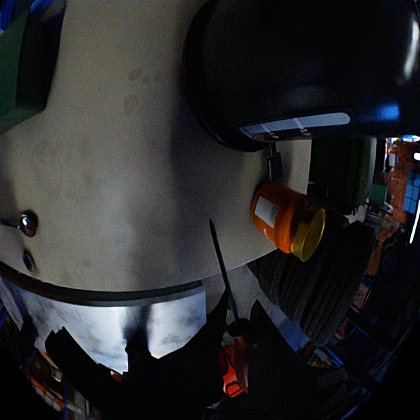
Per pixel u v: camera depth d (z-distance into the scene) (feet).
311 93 0.215
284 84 0.250
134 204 0.568
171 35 0.533
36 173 0.382
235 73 0.342
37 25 0.214
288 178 0.862
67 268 0.466
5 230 0.265
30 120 0.344
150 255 0.616
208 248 0.717
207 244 0.712
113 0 0.417
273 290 2.457
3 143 0.259
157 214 0.607
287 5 0.167
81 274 0.498
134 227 0.578
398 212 9.031
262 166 0.770
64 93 0.407
